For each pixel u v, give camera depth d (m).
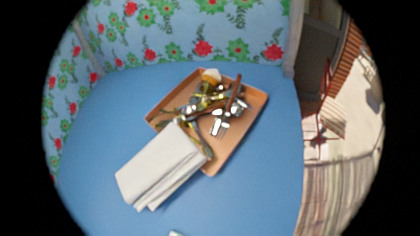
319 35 0.721
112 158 0.373
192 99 0.449
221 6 0.349
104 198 0.286
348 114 1.199
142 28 0.460
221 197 0.283
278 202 0.250
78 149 0.417
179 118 0.388
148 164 0.280
